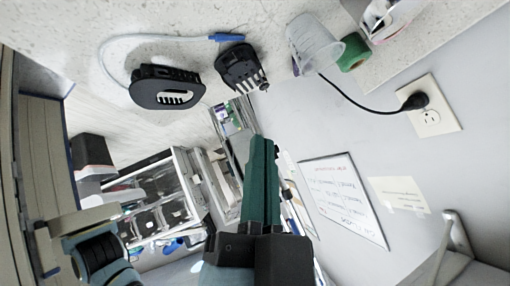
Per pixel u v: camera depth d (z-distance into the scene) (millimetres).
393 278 468
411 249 361
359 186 489
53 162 644
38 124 635
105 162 1464
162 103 178
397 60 235
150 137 2214
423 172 278
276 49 212
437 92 207
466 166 203
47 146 643
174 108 199
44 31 76
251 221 108
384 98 308
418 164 284
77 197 683
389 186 377
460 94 184
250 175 137
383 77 273
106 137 1643
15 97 286
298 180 1180
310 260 81
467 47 158
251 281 77
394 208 383
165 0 98
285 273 70
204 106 288
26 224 234
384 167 376
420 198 299
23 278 156
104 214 380
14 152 257
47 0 65
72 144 1302
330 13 176
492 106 155
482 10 124
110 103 1209
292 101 759
